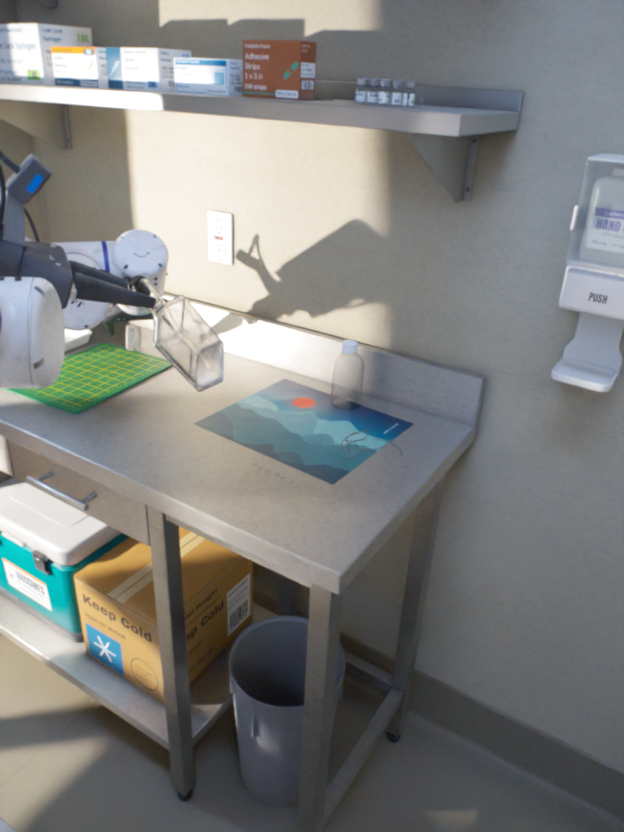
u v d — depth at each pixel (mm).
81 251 1135
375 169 1226
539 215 1099
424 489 1099
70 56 1257
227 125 1364
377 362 1342
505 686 1509
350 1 1137
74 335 1591
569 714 1440
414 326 1301
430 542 1348
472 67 1071
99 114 1543
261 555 950
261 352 1500
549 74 1015
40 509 1617
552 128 1041
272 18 1226
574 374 1104
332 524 976
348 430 1237
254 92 1076
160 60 1158
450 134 867
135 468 1089
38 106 1536
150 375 1414
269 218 1392
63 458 1143
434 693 1637
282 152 1318
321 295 1393
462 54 1072
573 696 1417
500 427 1280
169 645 1248
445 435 1237
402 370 1317
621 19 939
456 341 1264
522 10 1002
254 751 1400
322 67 1208
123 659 1504
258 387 1390
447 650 1565
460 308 1235
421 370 1294
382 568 1582
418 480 1094
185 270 1575
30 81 1335
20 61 1331
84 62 1243
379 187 1234
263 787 1450
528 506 1309
